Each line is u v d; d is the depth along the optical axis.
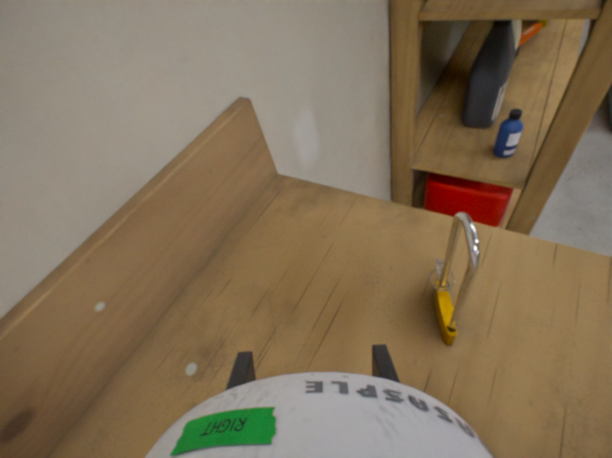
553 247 0.319
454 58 1.337
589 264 0.302
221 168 0.373
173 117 0.334
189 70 0.335
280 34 0.437
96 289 0.284
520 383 0.255
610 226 1.277
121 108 0.288
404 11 0.690
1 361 0.237
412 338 0.292
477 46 1.360
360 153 0.804
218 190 0.378
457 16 0.651
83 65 0.254
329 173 0.685
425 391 0.264
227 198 0.395
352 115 0.703
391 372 0.084
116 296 0.303
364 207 0.400
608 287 0.286
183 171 0.329
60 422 0.290
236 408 0.058
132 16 0.275
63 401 0.287
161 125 0.325
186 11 0.315
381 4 0.675
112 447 0.284
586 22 2.241
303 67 0.502
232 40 0.371
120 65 0.277
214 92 0.370
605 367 0.250
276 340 0.316
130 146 0.304
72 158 0.266
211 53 0.352
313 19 0.491
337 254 0.364
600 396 0.240
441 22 1.107
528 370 0.259
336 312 0.322
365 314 0.314
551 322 0.278
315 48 0.516
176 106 0.334
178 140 0.347
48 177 0.255
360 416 0.054
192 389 0.302
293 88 0.495
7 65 0.217
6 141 0.228
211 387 0.300
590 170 1.462
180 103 0.337
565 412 0.238
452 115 1.109
